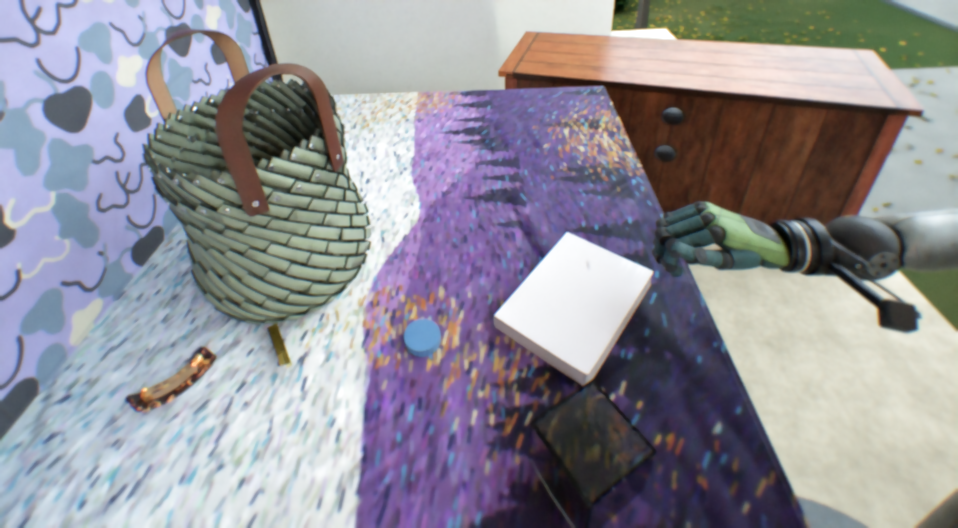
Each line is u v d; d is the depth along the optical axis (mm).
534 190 837
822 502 1035
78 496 484
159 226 801
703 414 498
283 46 1317
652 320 598
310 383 566
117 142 716
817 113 1364
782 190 1521
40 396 583
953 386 1213
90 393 580
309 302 609
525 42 1919
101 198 685
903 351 1301
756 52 1646
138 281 734
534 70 1682
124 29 735
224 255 562
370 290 679
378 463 486
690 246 504
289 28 1286
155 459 508
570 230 745
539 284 632
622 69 1625
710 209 541
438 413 523
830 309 1429
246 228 535
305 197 557
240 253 570
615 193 811
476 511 443
